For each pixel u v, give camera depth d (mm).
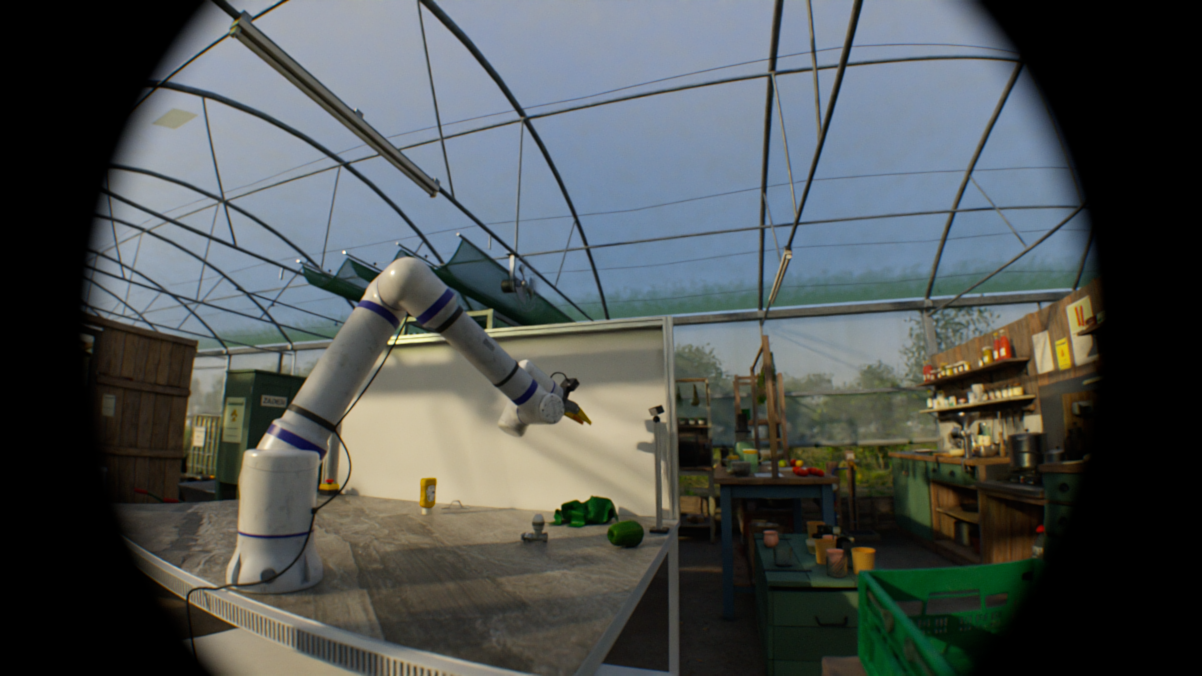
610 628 747
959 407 3919
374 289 1255
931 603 2540
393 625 708
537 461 1994
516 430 1479
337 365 1140
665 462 1828
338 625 686
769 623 1689
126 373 3780
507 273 3329
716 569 3692
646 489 1827
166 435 4153
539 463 1989
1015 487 2447
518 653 633
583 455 1937
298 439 1034
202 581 794
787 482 2661
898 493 4536
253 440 2702
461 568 1065
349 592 848
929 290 4953
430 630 700
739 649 2210
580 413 1690
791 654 1636
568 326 2051
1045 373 2839
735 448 3870
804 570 1816
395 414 2277
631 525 1297
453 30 2627
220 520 1377
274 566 809
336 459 2336
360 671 613
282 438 1020
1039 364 2913
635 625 2578
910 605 2565
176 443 4253
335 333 7403
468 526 1576
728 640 2327
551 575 1028
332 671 1484
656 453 1560
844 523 4923
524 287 3129
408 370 2310
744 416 3925
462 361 2222
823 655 1602
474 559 1150
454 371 2224
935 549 3649
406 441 2223
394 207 4957
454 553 1203
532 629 723
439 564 1091
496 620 756
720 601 2939
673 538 1618
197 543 1057
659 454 1555
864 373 15810
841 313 5374
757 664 2033
